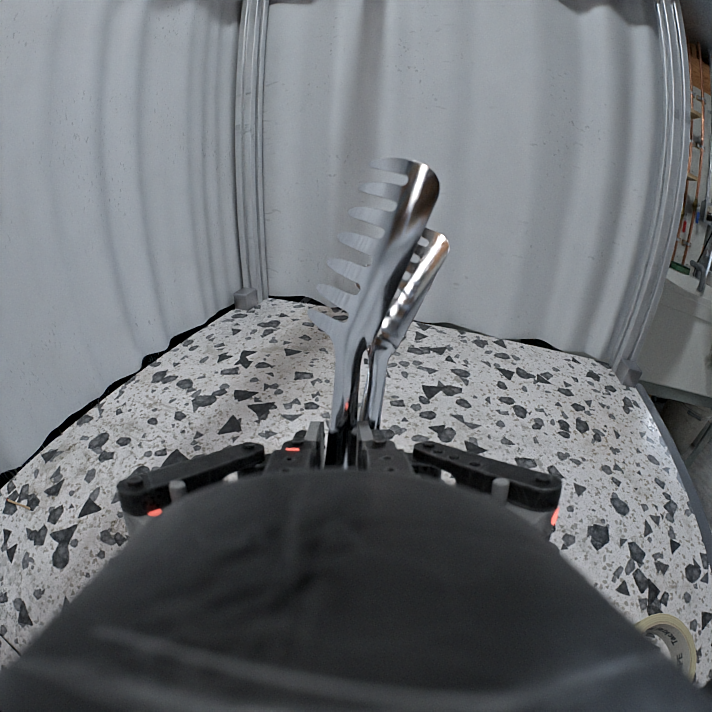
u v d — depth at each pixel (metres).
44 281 0.271
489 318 0.579
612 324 0.491
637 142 0.327
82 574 0.170
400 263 0.125
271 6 0.381
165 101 0.353
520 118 0.389
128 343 0.423
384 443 0.121
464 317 0.609
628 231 0.410
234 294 0.644
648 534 0.212
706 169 0.697
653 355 0.691
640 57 0.232
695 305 0.562
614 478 0.287
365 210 0.130
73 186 0.271
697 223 0.847
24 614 0.108
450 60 0.372
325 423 0.378
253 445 0.113
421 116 0.450
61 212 0.268
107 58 0.223
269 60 0.455
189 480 0.083
